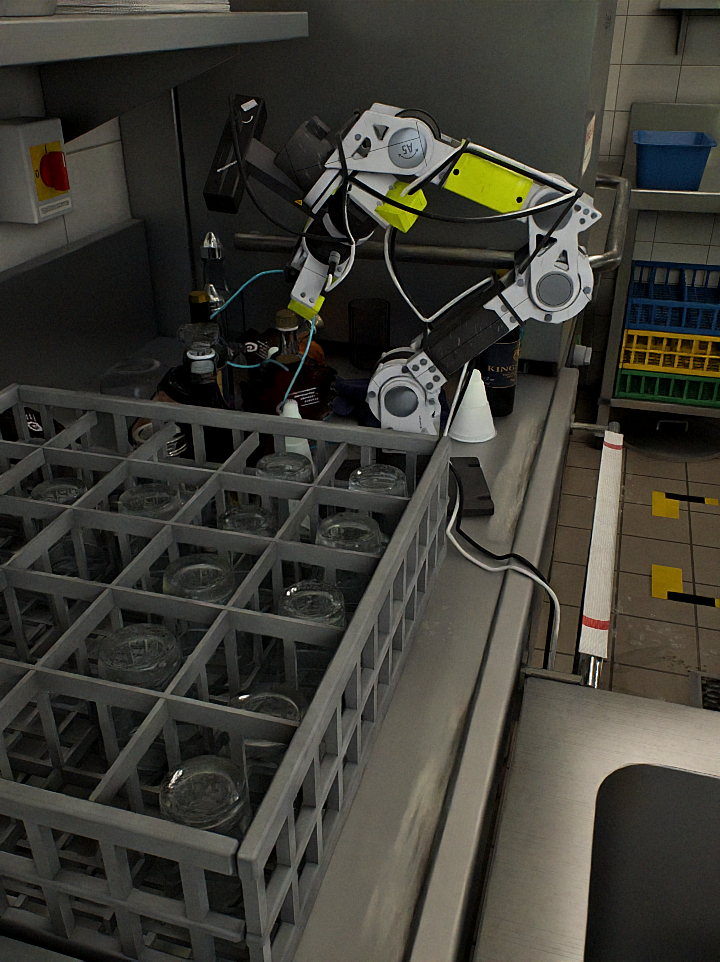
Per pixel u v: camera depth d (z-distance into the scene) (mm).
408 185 841
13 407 973
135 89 1148
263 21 994
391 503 773
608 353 2909
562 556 2489
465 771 634
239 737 547
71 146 1264
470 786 622
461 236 1302
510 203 833
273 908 477
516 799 609
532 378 1344
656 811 657
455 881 555
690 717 678
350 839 604
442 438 841
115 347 1395
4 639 765
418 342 971
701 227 3195
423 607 814
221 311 1127
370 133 812
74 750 633
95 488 788
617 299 2819
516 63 1172
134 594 649
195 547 867
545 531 929
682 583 2371
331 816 594
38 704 590
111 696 563
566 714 682
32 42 627
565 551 2511
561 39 1144
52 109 1194
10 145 1080
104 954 512
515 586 835
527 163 1227
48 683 576
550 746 652
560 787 618
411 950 515
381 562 655
